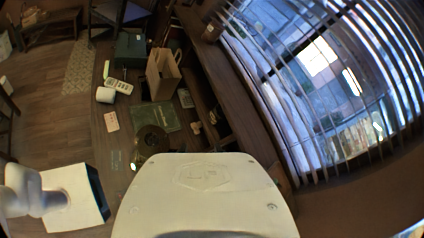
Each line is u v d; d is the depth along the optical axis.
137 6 1.158
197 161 0.105
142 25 1.898
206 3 0.625
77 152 0.809
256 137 0.442
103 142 0.432
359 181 0.224
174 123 0.634
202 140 0.700
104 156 0.412
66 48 0.995
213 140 0.543
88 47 1.173
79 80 1.045
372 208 0.158
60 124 0.769
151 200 0.056
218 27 0.495
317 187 0.368
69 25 0.853
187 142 0.650
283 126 0.486
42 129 0.597
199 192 0.065
